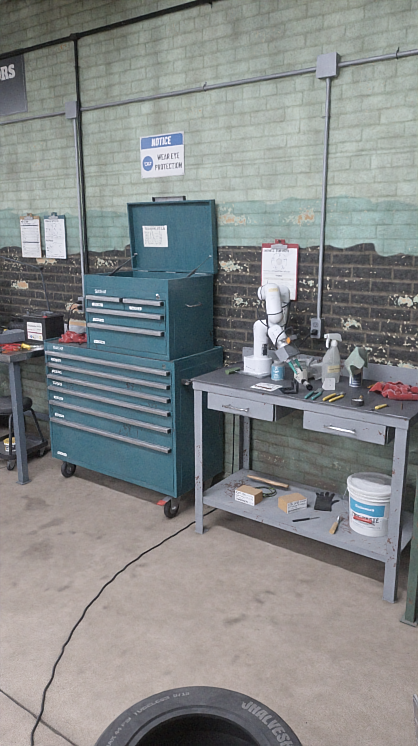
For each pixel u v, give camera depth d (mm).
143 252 3818
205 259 3546
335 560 3043
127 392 3438
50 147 4175
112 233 3985
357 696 2158
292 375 3192
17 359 3764
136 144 3718
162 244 3708
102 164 3920
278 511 3105
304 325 3281
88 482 3994
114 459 3659
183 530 3352
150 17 3439
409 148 2774
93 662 2333
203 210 3462
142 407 3393
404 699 2144
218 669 2293
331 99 2944
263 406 2899
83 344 3745
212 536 3286
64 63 3941
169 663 2326
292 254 3210
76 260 4241
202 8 3265
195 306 3334
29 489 3890
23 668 2302
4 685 2217
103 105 3784
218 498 3257
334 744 1958
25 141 4313
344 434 2671
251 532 3327
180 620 2581
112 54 3691
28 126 4264
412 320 2924
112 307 3439
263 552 3121
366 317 3059
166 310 3201
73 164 4074
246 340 3523
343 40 2858
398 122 2784
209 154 3423
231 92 3259
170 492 3432
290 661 2334
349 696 2158
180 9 3314
